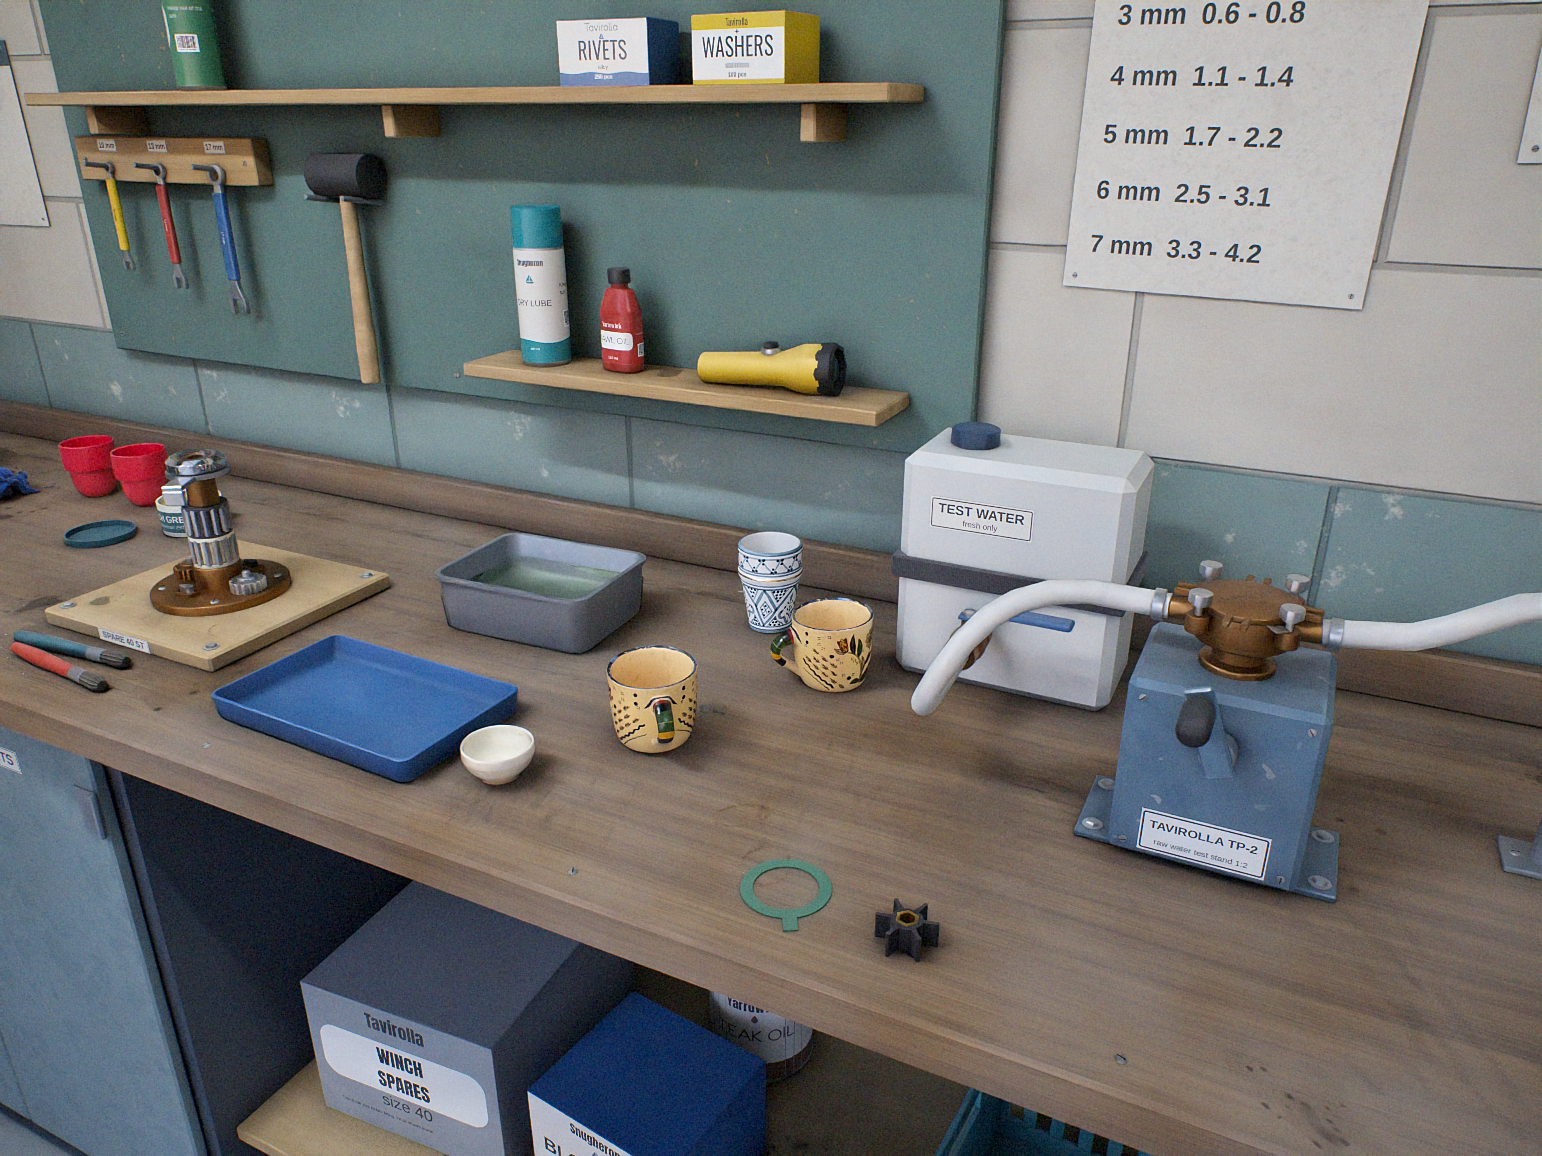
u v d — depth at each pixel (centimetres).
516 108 145.1
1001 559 116.1
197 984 140.6
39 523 172.8
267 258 174.5
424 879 98.1
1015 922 87.6
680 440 154.2
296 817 103.8
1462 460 112.5
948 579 119.1
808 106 118.8
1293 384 117.1
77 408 213.8
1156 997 80.2
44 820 133.4
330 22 153.5
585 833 98.4
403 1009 140.5
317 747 109.7
